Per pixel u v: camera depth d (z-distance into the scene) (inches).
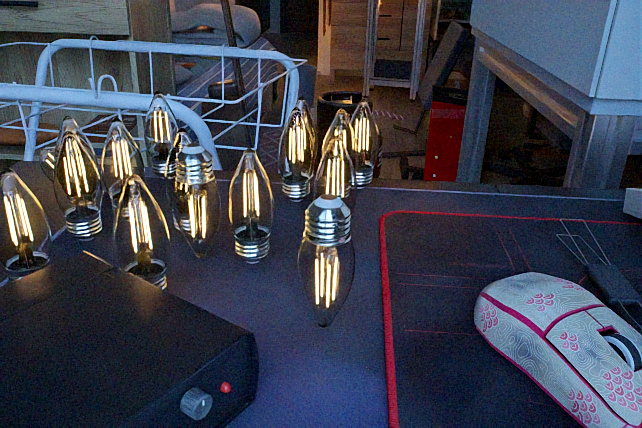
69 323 10.96
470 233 18.58
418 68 166.23
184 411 9.70
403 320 14.04
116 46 45.29
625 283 15.35
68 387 9.37
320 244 12.32
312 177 22.34
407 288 15.40
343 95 89.90
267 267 16.55
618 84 23.33
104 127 62.49
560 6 27.65
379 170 88.35
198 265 16.55
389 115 144.92
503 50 38.55
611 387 10.54
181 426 9.94
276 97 151.35
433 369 12.40
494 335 12.87
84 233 17.27
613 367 10.79
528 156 115.79
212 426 10.74
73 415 8.81
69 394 9.22
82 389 9.33
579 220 19.69
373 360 12.86
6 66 66.96
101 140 60.65
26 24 54.17
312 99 148.99
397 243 17.80
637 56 22.82
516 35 34.85
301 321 14.16
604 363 10.86
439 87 88.27
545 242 18.13
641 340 11.46
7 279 15.56
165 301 11.73
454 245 17.78
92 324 10.95
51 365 9.85
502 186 23.26
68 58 66.01
